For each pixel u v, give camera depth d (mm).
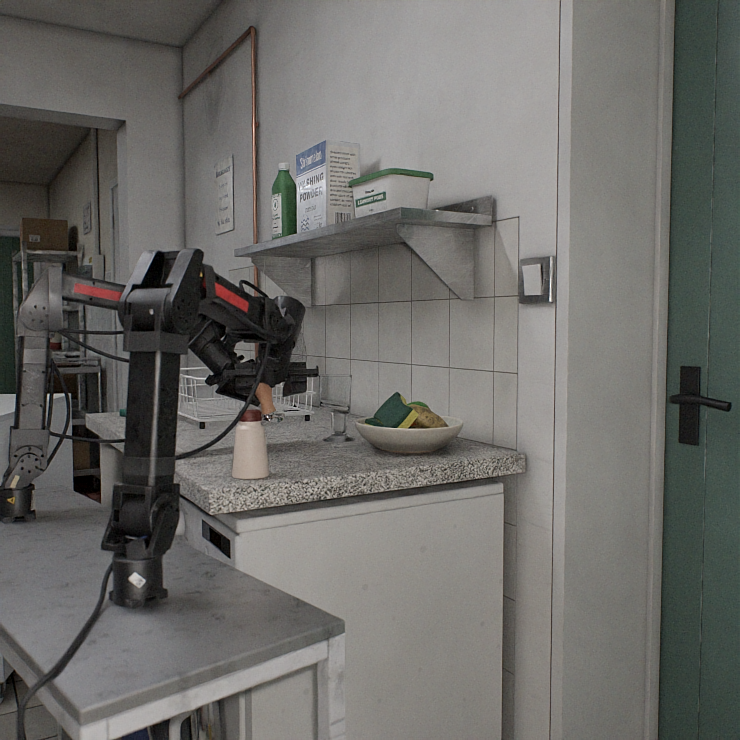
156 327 924
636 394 1425
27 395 1301
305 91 2224
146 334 929
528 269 1379
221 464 1322
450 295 1623
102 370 5155
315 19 2151
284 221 2055
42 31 3023
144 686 709
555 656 1379
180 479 1248
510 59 1433
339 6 2023
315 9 2149
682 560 1432
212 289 1019
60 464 2781
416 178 1533
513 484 1462
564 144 1317
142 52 3225
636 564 1450
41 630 840
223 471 1259
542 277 1361
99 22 3022
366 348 1951
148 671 740
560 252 1334
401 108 1772
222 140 2879
